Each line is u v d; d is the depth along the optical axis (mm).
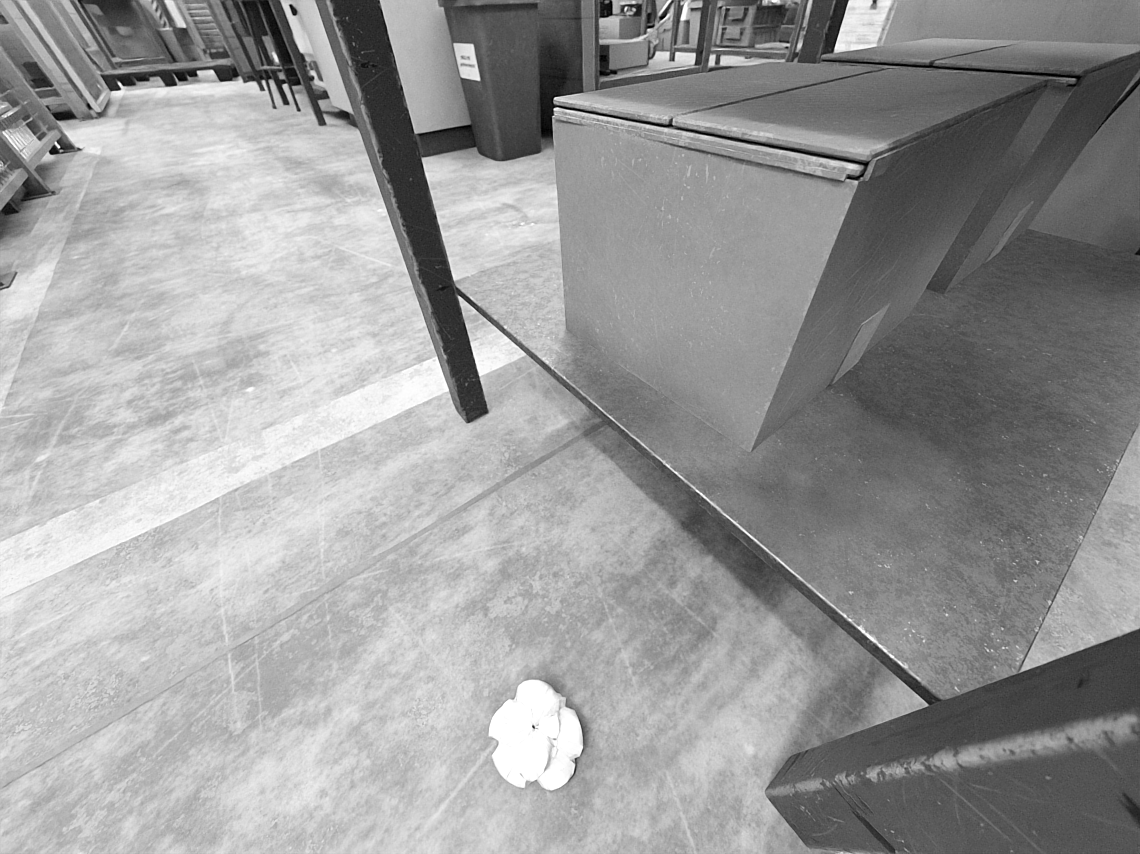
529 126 1654
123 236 1231
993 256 504
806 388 306
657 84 317
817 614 418
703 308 267
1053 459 287
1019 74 339
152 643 418
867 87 279
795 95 265
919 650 207
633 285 310
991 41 496
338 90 2068
